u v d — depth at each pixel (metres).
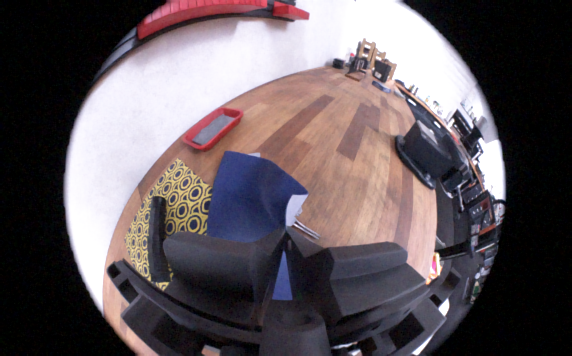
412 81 1.001
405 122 0.353
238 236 0.154
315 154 0.229
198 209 0.176
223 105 0.321
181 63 0.145
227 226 0.155
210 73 0.233
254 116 0.284
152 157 0.225
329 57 0.678
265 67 0.371
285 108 0.302
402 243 0.154
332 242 0.162
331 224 0.173
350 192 0.196
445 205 1.057
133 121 0.129
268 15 0.154
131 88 0.077
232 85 0.323
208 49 0.169
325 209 0.183
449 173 0.156
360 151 0.240
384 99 0.444
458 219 0.909
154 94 0.142
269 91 0.360
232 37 0.183
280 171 0.132
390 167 0.226
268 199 0.132
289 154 0.227
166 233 0.153
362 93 0.425
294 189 0.120
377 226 0.170
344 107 0.327
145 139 0.183
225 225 0.154
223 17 0.097
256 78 0.380
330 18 0.306
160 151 0.242
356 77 0.536
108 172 0.105
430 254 0.134
